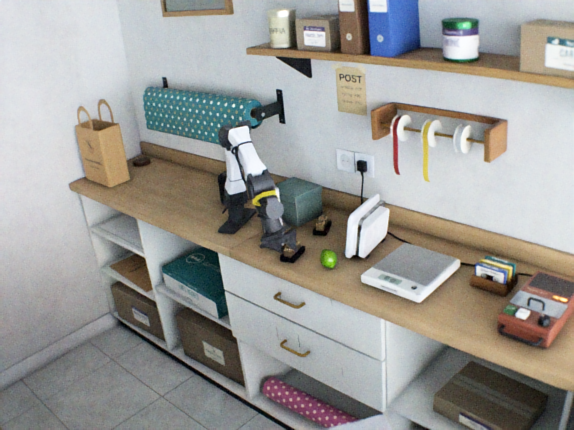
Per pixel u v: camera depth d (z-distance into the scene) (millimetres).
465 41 1525
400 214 2112
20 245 2786
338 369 1978
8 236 2726
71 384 2871
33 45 2587
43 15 2582
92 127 2678
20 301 2847
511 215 1823
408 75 1889
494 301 1660
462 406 1771
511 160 1751
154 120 2694
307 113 2263
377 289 1783
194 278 2557
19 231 2766
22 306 2861
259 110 2259
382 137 1943
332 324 1907
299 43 1899
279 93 2314
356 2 1680
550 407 1797
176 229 2301
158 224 2387
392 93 1960
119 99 3017
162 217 2402
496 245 1879
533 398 1755
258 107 2303
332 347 1953
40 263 2891
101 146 2683
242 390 2594
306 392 2546
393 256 1869
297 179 2307
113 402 2732
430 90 1854
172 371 2919
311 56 1873
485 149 1661
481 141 1684
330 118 2193
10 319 2823
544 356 1418
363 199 2207
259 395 2555
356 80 2039
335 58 1811
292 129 2352
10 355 2860
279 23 1942
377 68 1961
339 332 1898
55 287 2987
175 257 2797
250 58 2357
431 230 2042
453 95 1804
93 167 2824
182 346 2923
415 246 1912
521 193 1769
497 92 1695
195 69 2623
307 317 1983
